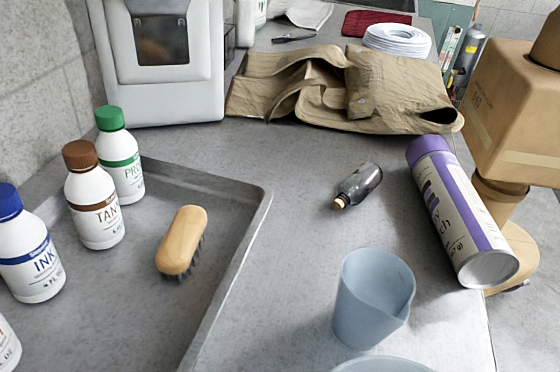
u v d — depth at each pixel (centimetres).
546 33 98.8
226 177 51.6
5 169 49.2
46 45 51.2
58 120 56.4
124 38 53.7
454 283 45.7
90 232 42.0
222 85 64.1
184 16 54.1
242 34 93.4
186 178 53.8
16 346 33.3
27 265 34.9
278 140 66.0
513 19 278.3
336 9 131.3
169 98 62.2
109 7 51.0
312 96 77.8
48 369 33.8
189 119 65.9
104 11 51.6
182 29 55.1
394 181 60.1
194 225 43.2
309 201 54.7
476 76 121.6
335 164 62.1
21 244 33.6
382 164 63.3
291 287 43.2
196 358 32.6
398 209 55.1
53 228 46.2
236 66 87.9
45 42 50.9
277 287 43.0
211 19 56.5
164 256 39.5
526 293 159.2
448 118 74.5
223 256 45.3
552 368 134.8
